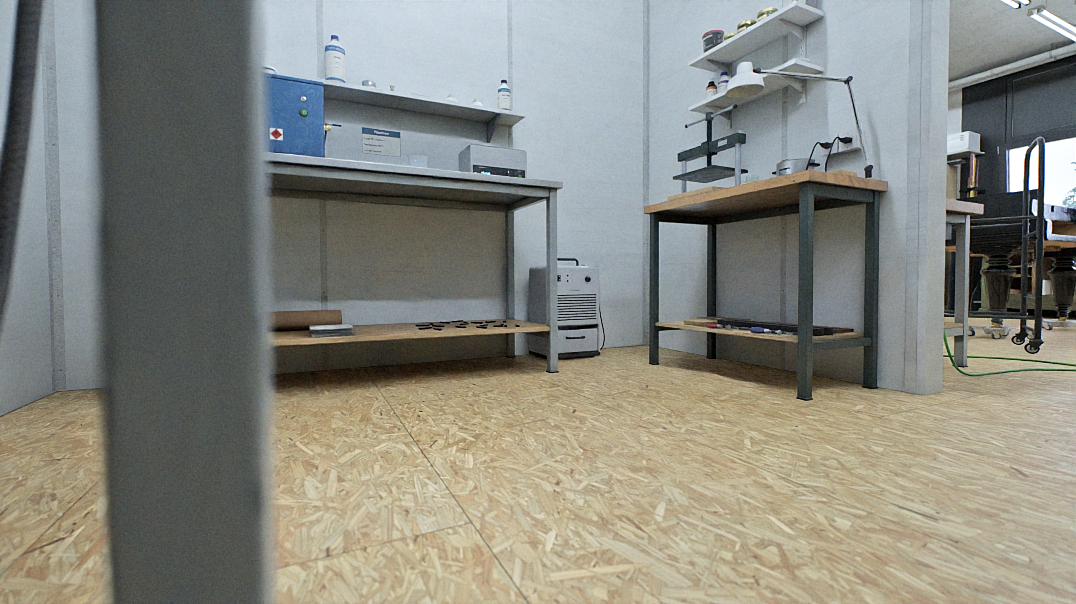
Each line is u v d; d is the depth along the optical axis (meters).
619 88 3.072
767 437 1.304
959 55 5.526
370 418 1.505
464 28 2.610
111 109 0.130
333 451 1.212
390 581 0.684
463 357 2.649
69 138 1.904
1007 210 3.351
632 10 3.104
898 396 1.757
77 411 1.603
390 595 0.653
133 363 0.133
